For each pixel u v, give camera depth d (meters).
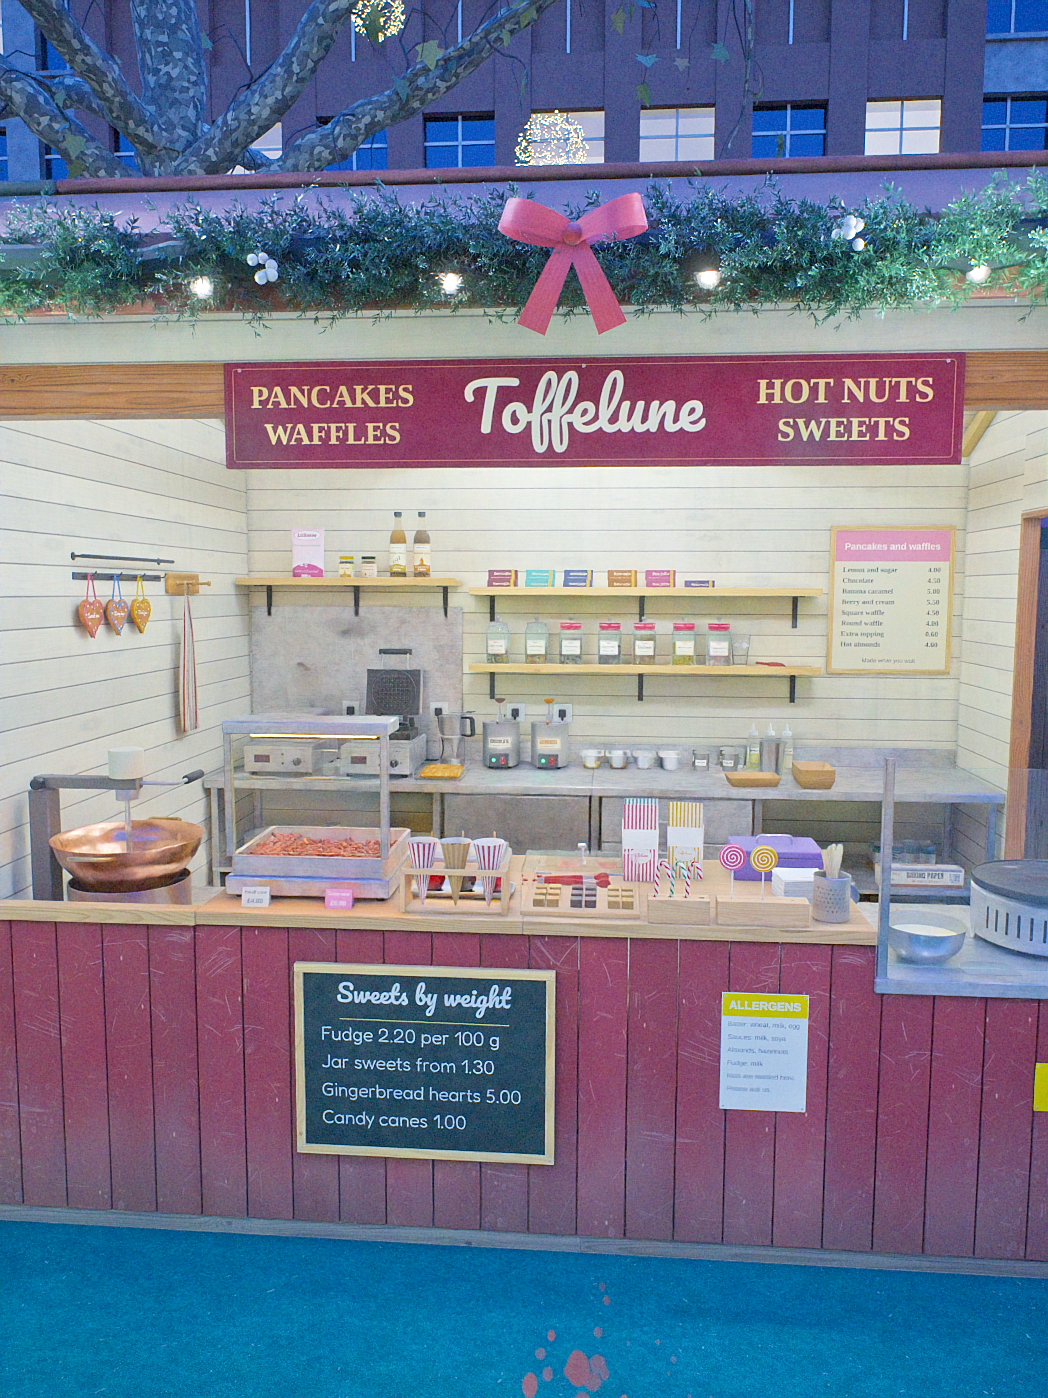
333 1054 2.701
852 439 2.412
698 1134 2.653
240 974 2.714
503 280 1.805
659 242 1.780
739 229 1.765
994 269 1.780
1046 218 1.744
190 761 4.326
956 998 2.564
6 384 2.591
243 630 4.931
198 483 4.374
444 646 4.937
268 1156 2.757
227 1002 2.724
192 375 2.550
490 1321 2.460
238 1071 2.741
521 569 4.879
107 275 1.871
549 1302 2.526
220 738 4.656
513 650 4.920
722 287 1.808
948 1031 2.574
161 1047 2.752
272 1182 2.763
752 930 2.578
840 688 4.811
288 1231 2.782
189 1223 2.804
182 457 4.208
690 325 2.458
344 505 4.919
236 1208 2.779
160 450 4.002
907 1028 2.581
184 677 4.104
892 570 4.727
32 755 3.140
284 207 2.605
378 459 2.508
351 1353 2.355
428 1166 2.722
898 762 4.806
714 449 2.440
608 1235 2.700
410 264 1.839
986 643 4.427
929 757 4.792
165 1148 2.780
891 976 2.582
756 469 4.746
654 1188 2.677
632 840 2.966
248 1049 2.732
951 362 2.378
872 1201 2.632
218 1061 2.742
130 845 3.046
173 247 1.829
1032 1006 2.550
